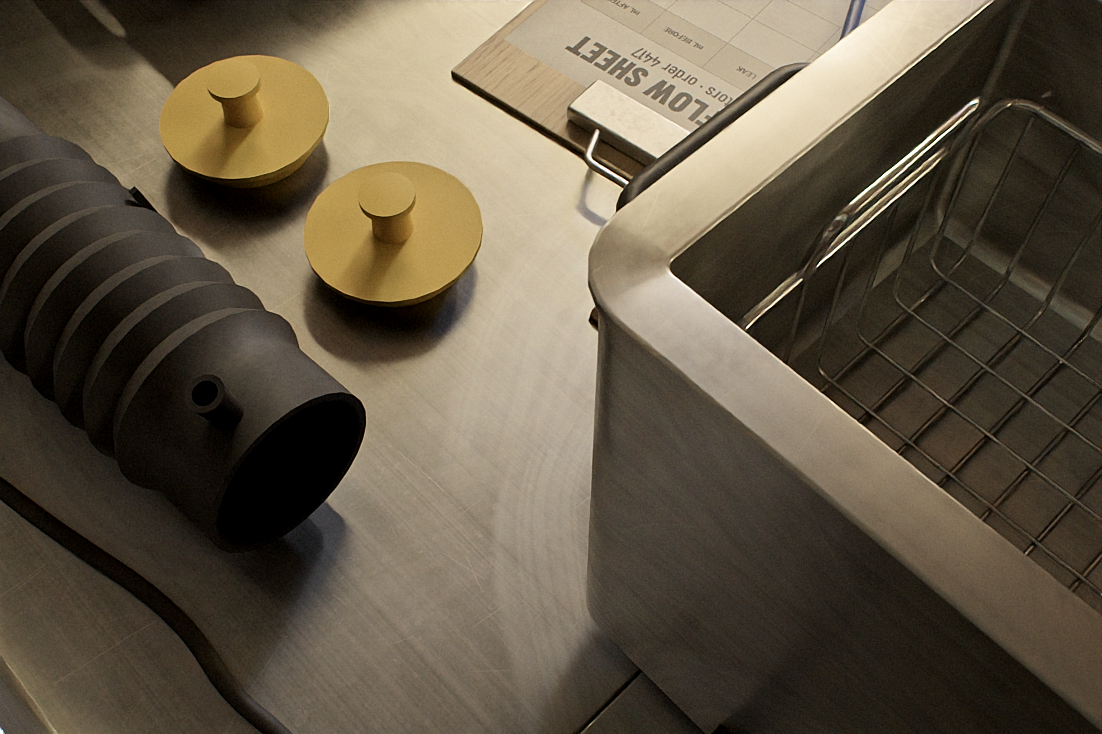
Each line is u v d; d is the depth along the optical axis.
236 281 0.524
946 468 0.345
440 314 0.514
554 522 0.462
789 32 0.599
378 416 0.488
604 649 0.435
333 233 0.516
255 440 0.397
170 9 0.617
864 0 0.603
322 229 0.518
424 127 0.572
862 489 0.231
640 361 0.263
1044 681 0.212
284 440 0.470
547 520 0.462
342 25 0.610
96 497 0.469
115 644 0.438
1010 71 0.338
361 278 0.504
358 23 0.610
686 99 0.575
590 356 0.502
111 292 0.423
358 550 0.456
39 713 0.415
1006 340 0.368
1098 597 0.324
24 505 0.460
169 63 0.596
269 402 0.404
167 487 0.416
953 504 0.229
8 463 0.478
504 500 0.467
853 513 0.228
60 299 0.427
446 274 0.504
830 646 0.279
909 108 0.311
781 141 0.279
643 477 0.303
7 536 0.461
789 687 0.316
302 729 0.421
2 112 0.488
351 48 0.601
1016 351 0.366
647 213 0.268
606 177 0.536
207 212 0.545
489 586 0.448
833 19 0.604
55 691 0.429
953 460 0.346
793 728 0.332
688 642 0.356
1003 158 0.359
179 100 0.559
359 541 0.458
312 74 0.568
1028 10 0.321
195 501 0.406
